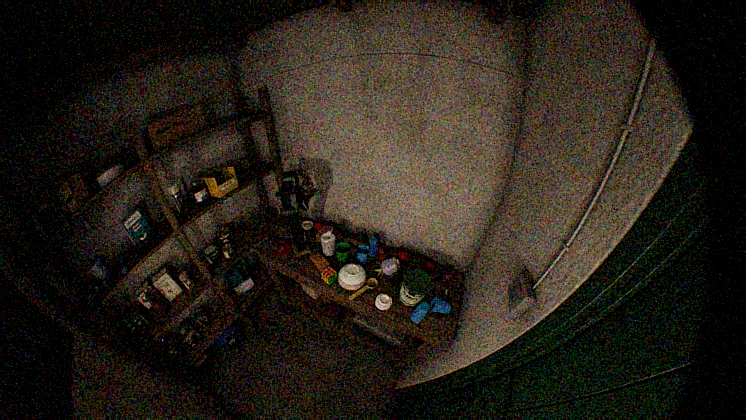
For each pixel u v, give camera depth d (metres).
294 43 0.520
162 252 0.905
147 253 0.612
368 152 0.777
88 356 0.224
